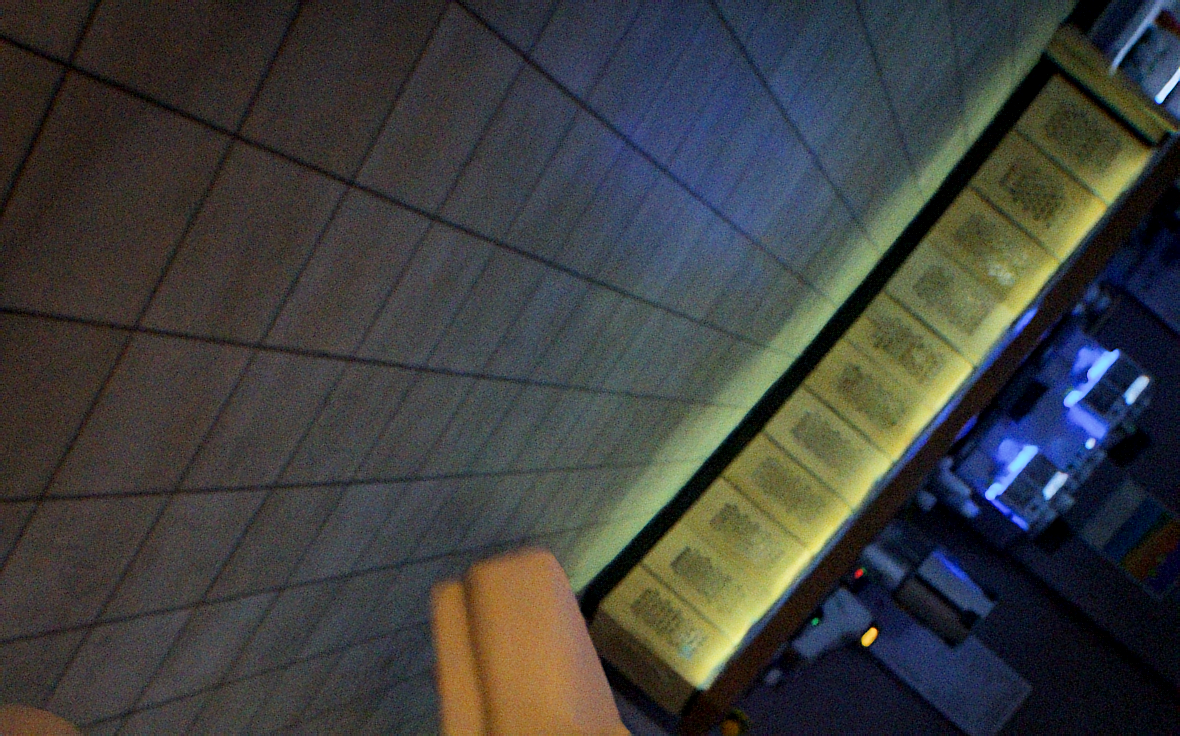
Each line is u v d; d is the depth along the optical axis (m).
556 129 2.432
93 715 2.534
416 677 4.359
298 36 1.678
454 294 2.540
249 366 2.102
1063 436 6.361
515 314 2.865
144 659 2.539
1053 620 7.060
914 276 6.199
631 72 2.540
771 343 5.441
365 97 1.876
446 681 0.098
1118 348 7.088
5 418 1.717
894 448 6.126
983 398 6.102
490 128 2.226
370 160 1.990
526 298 2.856
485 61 2.075
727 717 6.016
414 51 1.901
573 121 2.469
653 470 5.214
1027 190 6.166
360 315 2.286
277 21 1.629
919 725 6.889
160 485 2.133
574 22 2.229
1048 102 6.128
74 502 1.971
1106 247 6.086
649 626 5.708
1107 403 6.261
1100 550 7.093
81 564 2.109
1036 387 6.255
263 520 2.532
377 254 2.193
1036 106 6.136
